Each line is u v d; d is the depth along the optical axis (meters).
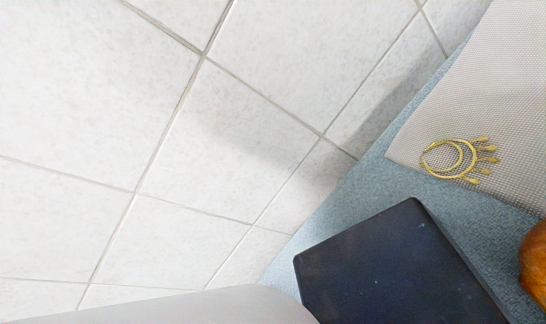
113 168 0.204
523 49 0.150
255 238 0.320
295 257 0.170
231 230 0.296
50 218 0.211
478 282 0.097
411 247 0.118
